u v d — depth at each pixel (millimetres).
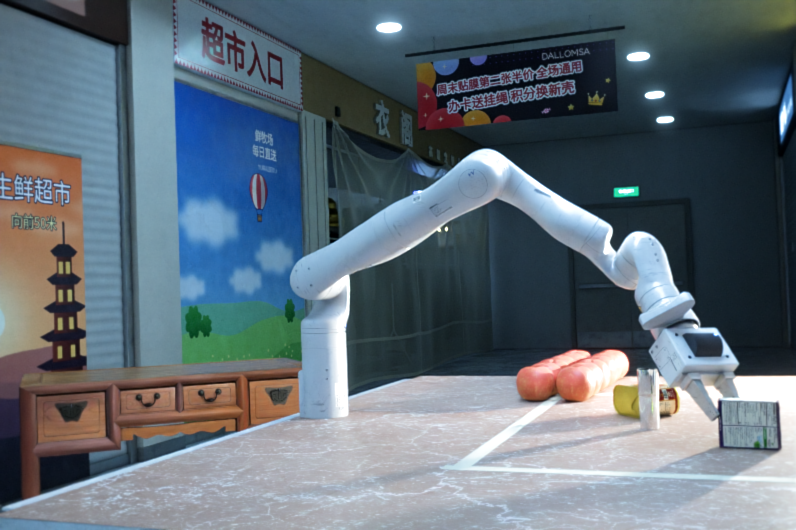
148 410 3449
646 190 14600
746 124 14080
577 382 1912
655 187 14551
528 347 15251
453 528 971
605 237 1589
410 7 7652
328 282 1799
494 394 2119
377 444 1504
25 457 3285
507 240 15398
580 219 1598
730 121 13937
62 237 5230
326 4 7491
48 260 5115
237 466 1357
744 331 14059
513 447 1433
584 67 8085
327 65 9543
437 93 8569
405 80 10369
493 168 1602
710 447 1375
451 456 1376
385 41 8687
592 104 8062
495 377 2498
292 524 1011
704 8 7980
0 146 4812
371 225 1739
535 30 8490
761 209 13991
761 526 937
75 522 1054
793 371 10403
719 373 1431
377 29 8272
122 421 3409
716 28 8642
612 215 14746
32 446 3295
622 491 1112
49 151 5152
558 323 15077
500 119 8339
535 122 13418
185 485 1236
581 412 1784
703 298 14276
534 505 1058
